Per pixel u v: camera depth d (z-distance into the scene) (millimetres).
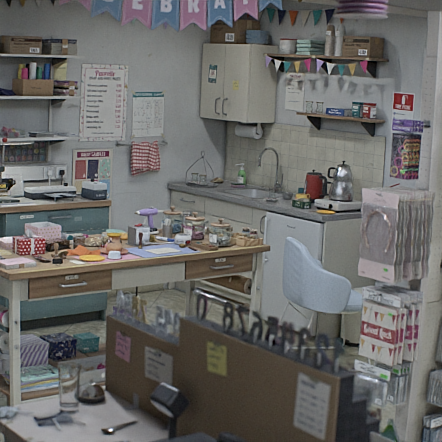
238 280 5451
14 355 4464
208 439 2289
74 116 7218
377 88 6807
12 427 2529
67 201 6632
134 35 7432
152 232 5503
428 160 3732
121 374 2796
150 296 7757
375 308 3739
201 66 7891
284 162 7624
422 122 3639
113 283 4765
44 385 4684
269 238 6934
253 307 5391
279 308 6903
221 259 5177
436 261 3856
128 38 7402
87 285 4666
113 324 2809
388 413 5292
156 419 2656
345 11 2689
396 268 3613
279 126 7639
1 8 6682
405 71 6589
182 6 3286
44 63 6980
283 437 2187
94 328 6749
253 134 7706
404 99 6615
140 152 7535
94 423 2600
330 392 2056
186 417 2482
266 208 6937
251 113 7523
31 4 6827
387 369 3814
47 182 7143
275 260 6900
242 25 7572
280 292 6882
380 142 6815
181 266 5018
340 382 2039
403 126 3625
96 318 6968
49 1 6915
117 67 7379
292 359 2156
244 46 7453
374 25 6777
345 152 7094
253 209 7111
